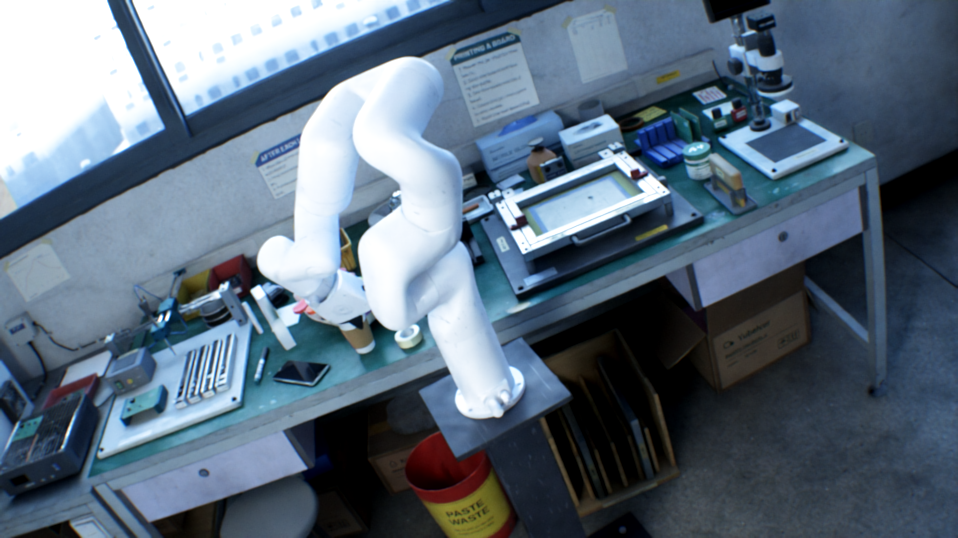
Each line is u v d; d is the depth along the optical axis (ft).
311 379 5.186
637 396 7.169
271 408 5.087
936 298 6.931
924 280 7.236
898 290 7.294
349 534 7.190
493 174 6.959
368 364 5.158
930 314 6.786
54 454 5.256
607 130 6.529
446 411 4.304
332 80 6.758
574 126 6.852
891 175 8.382
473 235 6.087
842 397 6.432
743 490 6.029
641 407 7.175
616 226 5.121
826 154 5.320
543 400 4.099
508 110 7.183
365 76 3.385
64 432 5.489
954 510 4.850
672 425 7.034
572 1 6.831
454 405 4.327
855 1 7.302
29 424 5.801
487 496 6.222
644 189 5.384
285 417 5.115
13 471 5.250
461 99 7.059
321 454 7.317
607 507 6.459
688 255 5.149
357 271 6.435
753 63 5.427
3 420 5.980
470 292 3.872
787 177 5.302
